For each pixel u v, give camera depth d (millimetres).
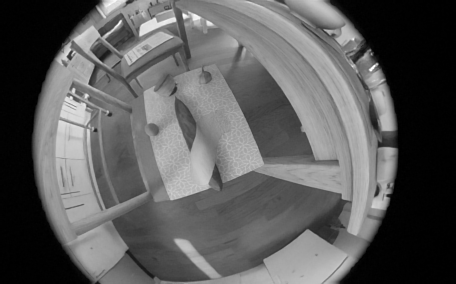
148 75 871
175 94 337
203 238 680
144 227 675
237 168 307
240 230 693
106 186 711
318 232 630
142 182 734
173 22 781
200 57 899
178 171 304
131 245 621
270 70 173
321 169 129
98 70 962
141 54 371
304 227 675
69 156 371
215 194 734
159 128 320
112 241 454
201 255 649
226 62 890
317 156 150
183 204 720
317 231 651
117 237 577
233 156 312
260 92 846
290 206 717
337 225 490
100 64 194
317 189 732
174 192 295
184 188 298
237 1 57
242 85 852
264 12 51
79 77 488
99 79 903
